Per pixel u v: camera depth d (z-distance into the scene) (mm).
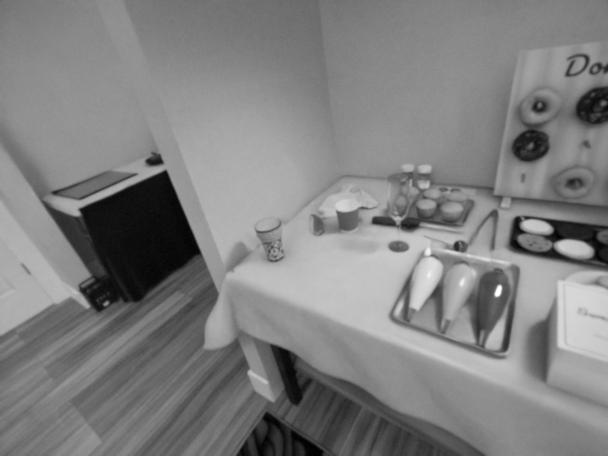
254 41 879
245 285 863
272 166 1038
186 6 698
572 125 805
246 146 925
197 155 791
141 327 1852
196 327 1775
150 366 1593
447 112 1037
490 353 557
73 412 1439
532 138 842
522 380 510
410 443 1107
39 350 1829
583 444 476
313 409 1267
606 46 702
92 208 1728
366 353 678
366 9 1015
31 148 1946
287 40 990
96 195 1824
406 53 1015
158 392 1455
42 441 1344
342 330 695
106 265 1873
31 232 1825
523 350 552
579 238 760
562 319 483
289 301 775
